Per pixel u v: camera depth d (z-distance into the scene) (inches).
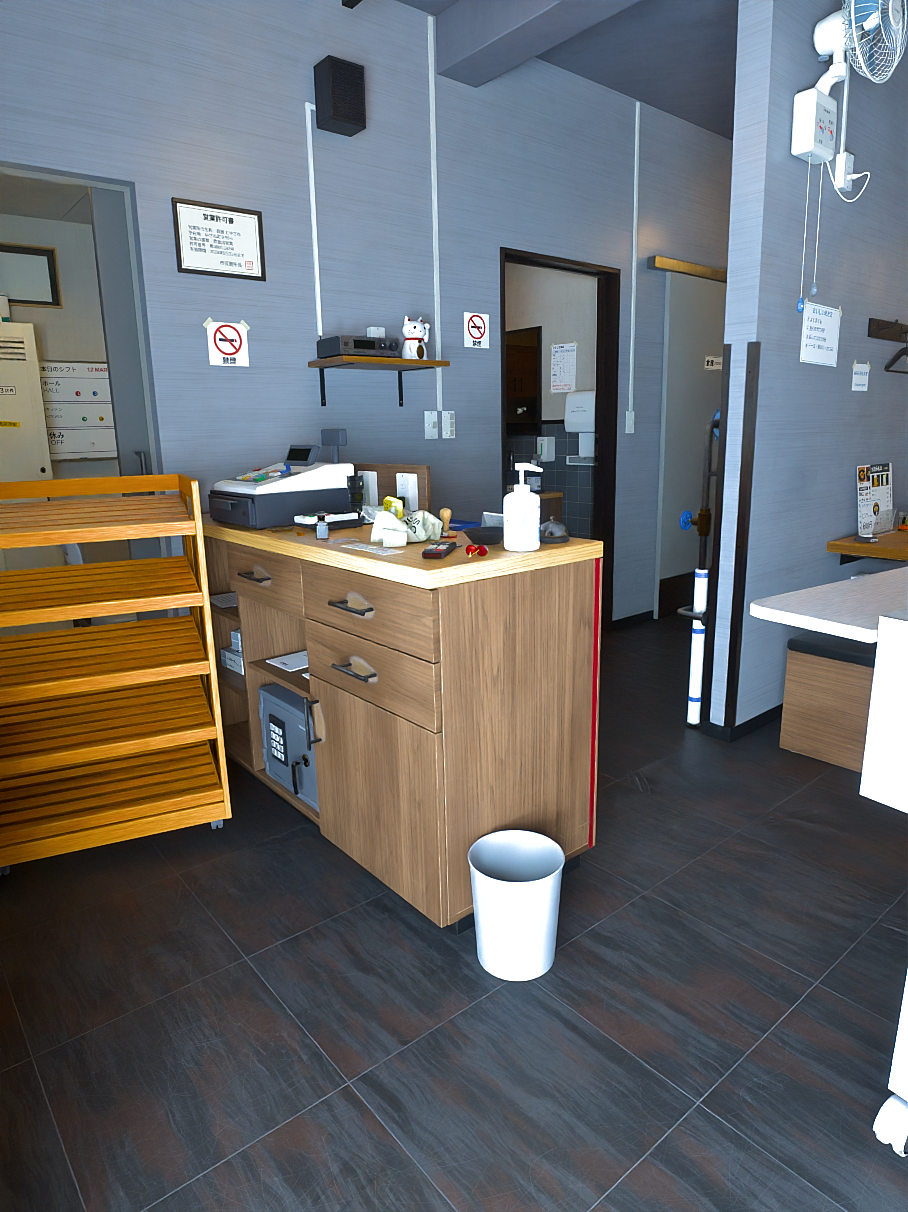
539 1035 57.90
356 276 117.10
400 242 121.11
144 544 108.20
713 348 178.48
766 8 89.23
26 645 86.05
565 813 75.90
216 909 74.34
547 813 74.04
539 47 111.84
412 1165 47.52
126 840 87.43
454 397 133.40
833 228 106.13
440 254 126.44
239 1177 46.84
